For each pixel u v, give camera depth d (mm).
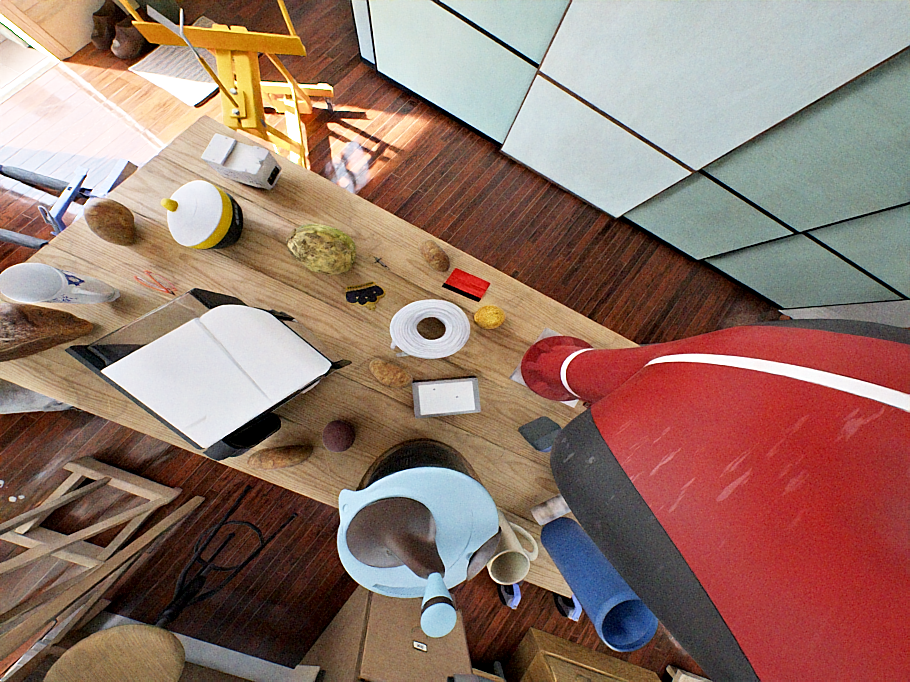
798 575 76
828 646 66
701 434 116
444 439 449
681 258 1448
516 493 462
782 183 917
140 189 402
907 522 81
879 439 92
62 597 626
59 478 967
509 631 1181
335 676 797
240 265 417
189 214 333
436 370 454
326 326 431
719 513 93
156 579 993
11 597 926
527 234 1316
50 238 1010
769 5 594
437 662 855
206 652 980
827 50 615
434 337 457
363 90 1234
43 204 1013
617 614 356
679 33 691
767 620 73
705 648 82
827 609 69
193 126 419
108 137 1061
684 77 765
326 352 364
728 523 90
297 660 1047
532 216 1326
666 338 1402
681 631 89
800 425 103
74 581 853
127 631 549
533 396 478
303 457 383
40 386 368
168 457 1023
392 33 1031
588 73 857
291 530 1073
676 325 1416
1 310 300
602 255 1374
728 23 642
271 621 1042
